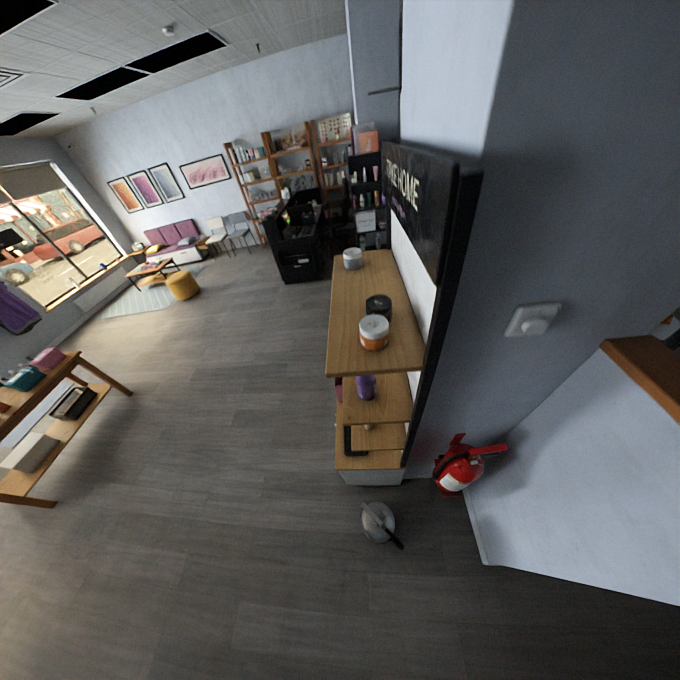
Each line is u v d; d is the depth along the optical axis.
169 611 1.148
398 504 1.371
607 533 0.470
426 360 0.447
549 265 0.342
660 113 0.205
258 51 2.837
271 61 3.095
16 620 1.185
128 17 1.599
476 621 0.959
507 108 0.215
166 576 1.265
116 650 1.056
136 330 3.504
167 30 1.851
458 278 0.307
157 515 1.527
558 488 0.614
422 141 0.432
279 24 2.287
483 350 0.501
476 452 0.738
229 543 1.353
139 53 2.123
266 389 2.220
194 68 2.839
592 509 0.507
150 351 3.014
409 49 0.425
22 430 2.337
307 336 2.670
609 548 0.465
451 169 0.219
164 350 2.970
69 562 1.375
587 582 0.520
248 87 3.315
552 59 0.187
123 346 3.236
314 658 0.961
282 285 3.634
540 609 0.944
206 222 4.836
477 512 1.170
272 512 1.451
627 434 0.425
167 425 2.090
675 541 0.349
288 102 3.446
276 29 2.378
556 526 0.622
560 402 0.599
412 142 0.499
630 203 0.268
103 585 1.266
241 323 3.090
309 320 2.874
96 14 1.475
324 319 2.838
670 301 0.375
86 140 3.804
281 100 3.429
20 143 3.297
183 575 1.260
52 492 1.758
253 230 5.085
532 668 0.833
